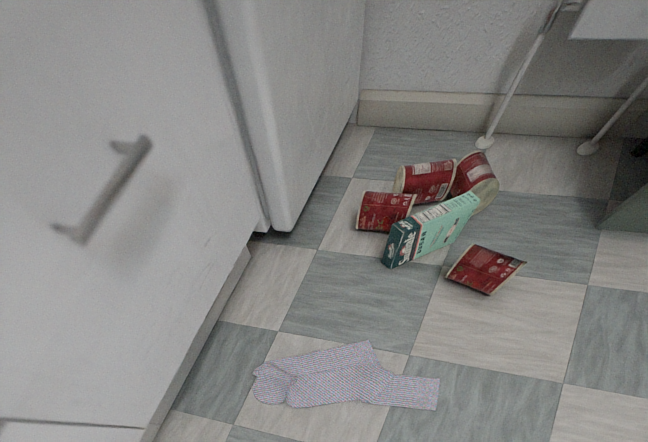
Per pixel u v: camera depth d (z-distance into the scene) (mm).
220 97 269
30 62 148
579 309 438
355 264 501
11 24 137
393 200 442
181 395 474
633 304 431
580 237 468
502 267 397
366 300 481
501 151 528
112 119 192
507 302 453
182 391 476
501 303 454
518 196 500
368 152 562
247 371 472
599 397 403
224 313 505
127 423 321
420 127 559
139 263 256
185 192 274
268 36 258
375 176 545
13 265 173
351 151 568
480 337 444
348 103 494
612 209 474
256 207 400
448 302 464
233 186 336
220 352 486
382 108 543
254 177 397
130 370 295
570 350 424
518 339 436
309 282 502
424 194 481
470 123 533
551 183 499
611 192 482
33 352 202
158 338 316
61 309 208
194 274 331
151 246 261
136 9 181
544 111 491
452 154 538
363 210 461
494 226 490
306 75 339
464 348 442
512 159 521
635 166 490
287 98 321
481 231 490
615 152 501
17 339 189
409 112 539
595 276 448
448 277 456
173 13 203
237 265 496
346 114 505
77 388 245
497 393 420
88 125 181
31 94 152
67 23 155
